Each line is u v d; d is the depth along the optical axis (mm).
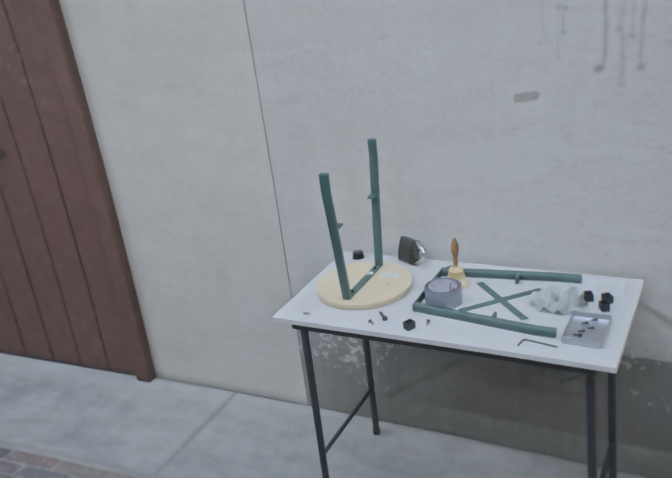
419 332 2253
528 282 2463
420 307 2349
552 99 2332
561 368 2093
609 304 2239
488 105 2421
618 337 2125
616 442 2579
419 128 2550
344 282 2404
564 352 2083
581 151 2357
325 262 2937
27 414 3476
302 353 3174
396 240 2761
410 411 3050
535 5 2250
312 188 2827
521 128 2406
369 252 2832
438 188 2607
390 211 2724
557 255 2523
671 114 2215
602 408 2680
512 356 2117
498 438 2918
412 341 2241
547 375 2719
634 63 2202
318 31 2568
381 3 2439
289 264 3017
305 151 2776
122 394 3523
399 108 2552
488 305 2353
